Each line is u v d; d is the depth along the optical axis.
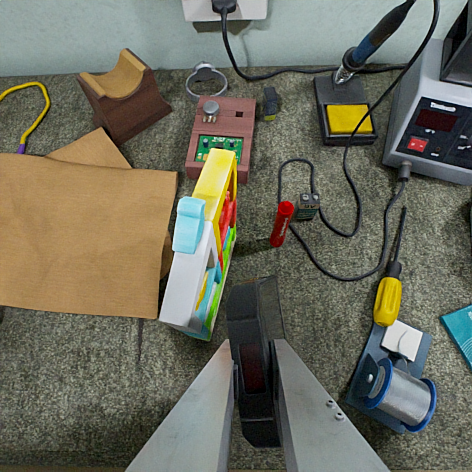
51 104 0.524
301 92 0.513
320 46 0.509
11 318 0.385
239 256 0.406
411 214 0.420
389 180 0.442
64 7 0.450
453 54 0.385
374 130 0.447
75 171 0.432
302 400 0.105
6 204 0.445
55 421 0.339
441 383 0.340
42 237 0.410
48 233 0.409
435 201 0.426
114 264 0.386
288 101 0.506
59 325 0.380
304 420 0.094
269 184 0.446
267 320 0.169
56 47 0.509
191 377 0.352
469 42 0.327
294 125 0.486
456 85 0.371
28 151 0.487
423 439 0.320
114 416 0.339
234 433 0.329
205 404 0.104
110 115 0.429
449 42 0.393
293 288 0.387
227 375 0.125
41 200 0.422
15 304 0.388
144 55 0.524
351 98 0.483
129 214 0.410
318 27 0.479
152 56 0.526
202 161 0.428
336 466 0.075
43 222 0.415
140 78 0.421
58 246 0.402
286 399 0.106
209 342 0.366
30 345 0.372
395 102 0.468
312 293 0.384
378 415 0.324
